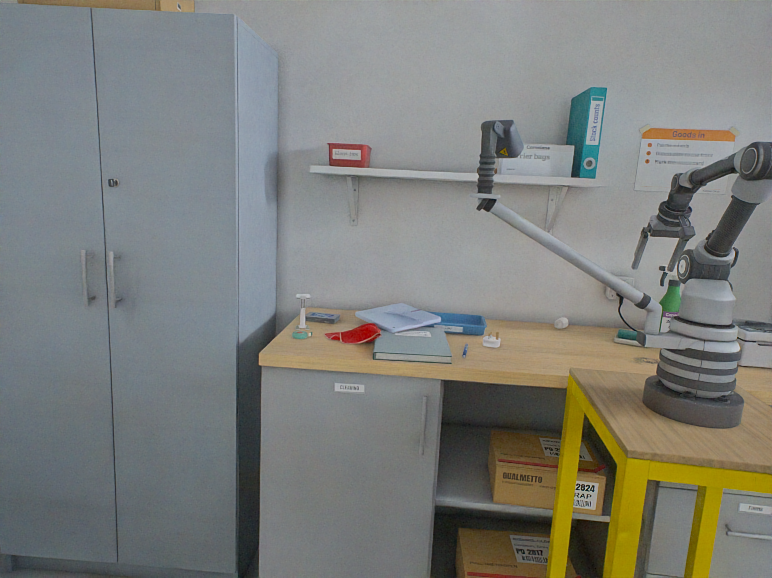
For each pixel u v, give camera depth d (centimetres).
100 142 152.2
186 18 144.2
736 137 179.5
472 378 139.4
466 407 201.3
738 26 173.5
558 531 138.7
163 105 148.9
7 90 151.5
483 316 184.2
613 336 180.2
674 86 178.0
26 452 172.3
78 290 160.9
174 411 165.8
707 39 174.8
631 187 184.8
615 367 146.7
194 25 144.4
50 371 166.5
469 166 187.6
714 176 106.7
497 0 177.3
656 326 104.7
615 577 96.2
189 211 153.8
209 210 153.3
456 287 195.9
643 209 185.9
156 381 164.4
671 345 104.3
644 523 148.2
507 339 169.3
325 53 184.5
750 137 179.2
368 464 148.4
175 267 157.3
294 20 183.3
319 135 189.7
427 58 182.2
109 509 173.9
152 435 167.9
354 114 187.4
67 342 164.3
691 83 177.5
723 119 178.8
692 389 104.5
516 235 190.8
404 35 181.5
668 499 143.4
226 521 171.5
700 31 174.6
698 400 104.1
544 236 104.7
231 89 146.7
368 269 197.2
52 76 149.8
